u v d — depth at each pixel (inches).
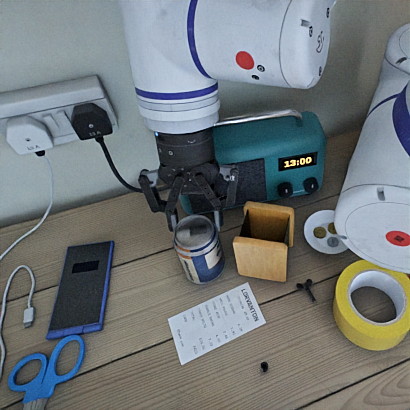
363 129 20.85
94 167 28.09
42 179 27.22
